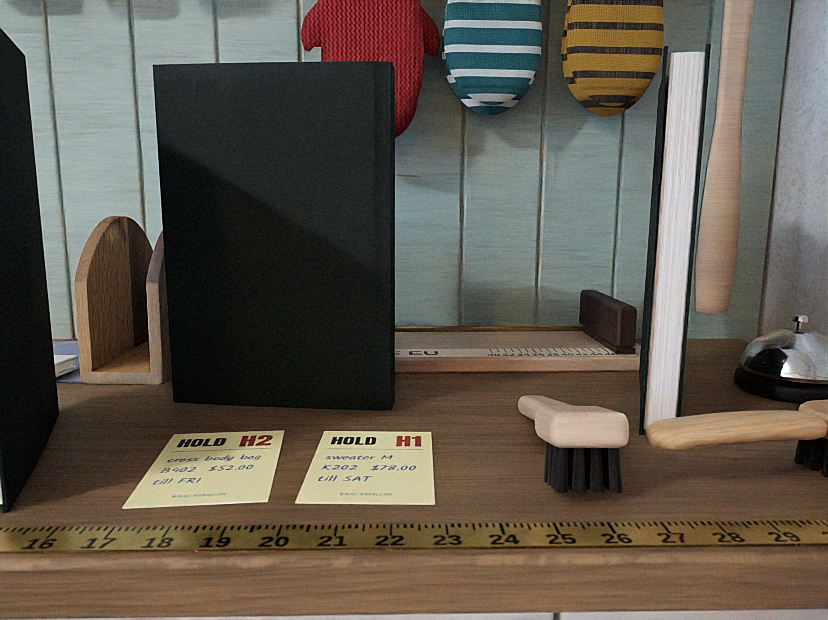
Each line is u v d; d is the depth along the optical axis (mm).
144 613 270
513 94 616
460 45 602
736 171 634
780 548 280
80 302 506
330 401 461
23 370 346
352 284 444
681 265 394
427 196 687
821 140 623
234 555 271
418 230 694
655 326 404
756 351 506
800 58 655
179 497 323
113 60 654
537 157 684
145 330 625
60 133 665
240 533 286
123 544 277
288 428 423
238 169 437
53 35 648
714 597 277
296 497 325
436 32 613
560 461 317
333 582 270
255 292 451
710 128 683
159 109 437
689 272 390
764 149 689
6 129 340
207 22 651
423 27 609
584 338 640
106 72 656
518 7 598
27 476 342
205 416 445
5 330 317
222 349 462
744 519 305
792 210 668
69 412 451
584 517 306
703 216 646
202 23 651
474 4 596
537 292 713
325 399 461
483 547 277
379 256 440
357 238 438
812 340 489
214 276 453
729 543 281
